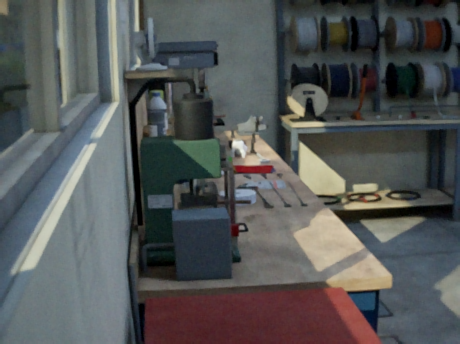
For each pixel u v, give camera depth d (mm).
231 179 2139
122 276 1693
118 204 1735
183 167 2142
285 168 3548
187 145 2127
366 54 5702
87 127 1467
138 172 2192
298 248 2266
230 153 4003
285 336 1536
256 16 5542
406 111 5814
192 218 1960
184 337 1542
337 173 5922
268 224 2553
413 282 4186
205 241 1969
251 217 2652
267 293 1800
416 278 4252
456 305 3790
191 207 2439
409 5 5441
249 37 5578
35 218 751
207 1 5475
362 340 1498
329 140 5846
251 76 5656
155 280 2000
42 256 632
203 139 2140
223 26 5537
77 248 889
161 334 1559
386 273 2005
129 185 2338
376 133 5872
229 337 1538
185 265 1981
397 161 5950
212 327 1594
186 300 1763
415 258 4628
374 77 5453
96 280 1088
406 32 5373
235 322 1620
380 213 5789
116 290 1472
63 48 1938
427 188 5962
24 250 638
